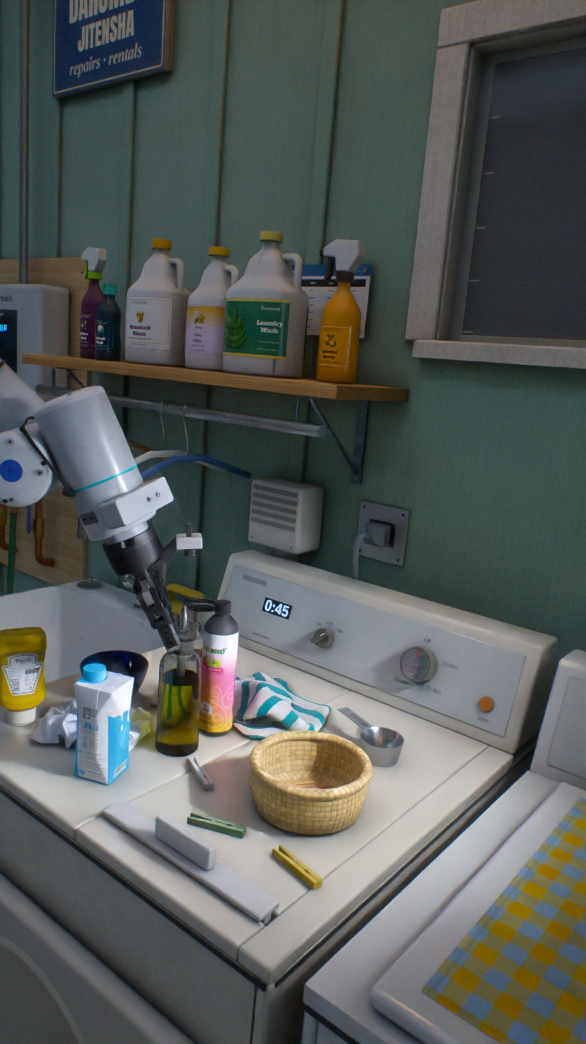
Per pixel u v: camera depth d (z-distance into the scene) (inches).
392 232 56.09
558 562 51.11
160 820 34.44
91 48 72.90
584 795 40.41
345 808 36.19
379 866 34.74
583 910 31.43
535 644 47.03
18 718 44.41
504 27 48.77
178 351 65.47
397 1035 25.97
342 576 58.57
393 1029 26.19
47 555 88.91
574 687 43.88
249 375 57.00
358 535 57.04
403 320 56.37
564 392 49.54
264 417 54.57
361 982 28.08
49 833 37.20
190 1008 31.67
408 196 54.93
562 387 49.58
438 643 50.44
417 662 50.06
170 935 31.95
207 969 30.65
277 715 45.31
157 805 37.99
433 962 28.04
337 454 61.59
